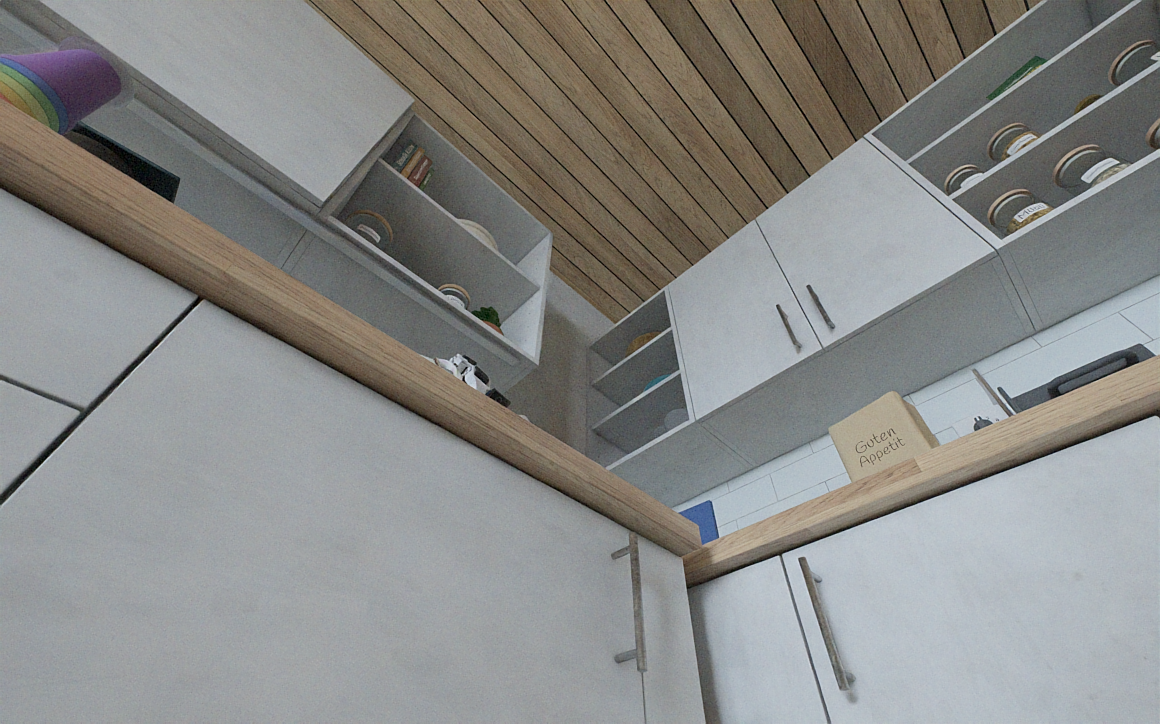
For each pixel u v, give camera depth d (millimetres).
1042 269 1105
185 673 319
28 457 318
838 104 1859
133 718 293
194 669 323
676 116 1888
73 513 320
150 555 336
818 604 675
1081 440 604
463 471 571
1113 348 1107
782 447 1545
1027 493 611
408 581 457
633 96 1841
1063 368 1155
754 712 701
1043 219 1033
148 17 919
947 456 660
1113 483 560
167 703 306
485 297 1581
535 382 1785
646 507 735
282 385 467
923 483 667
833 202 1529
